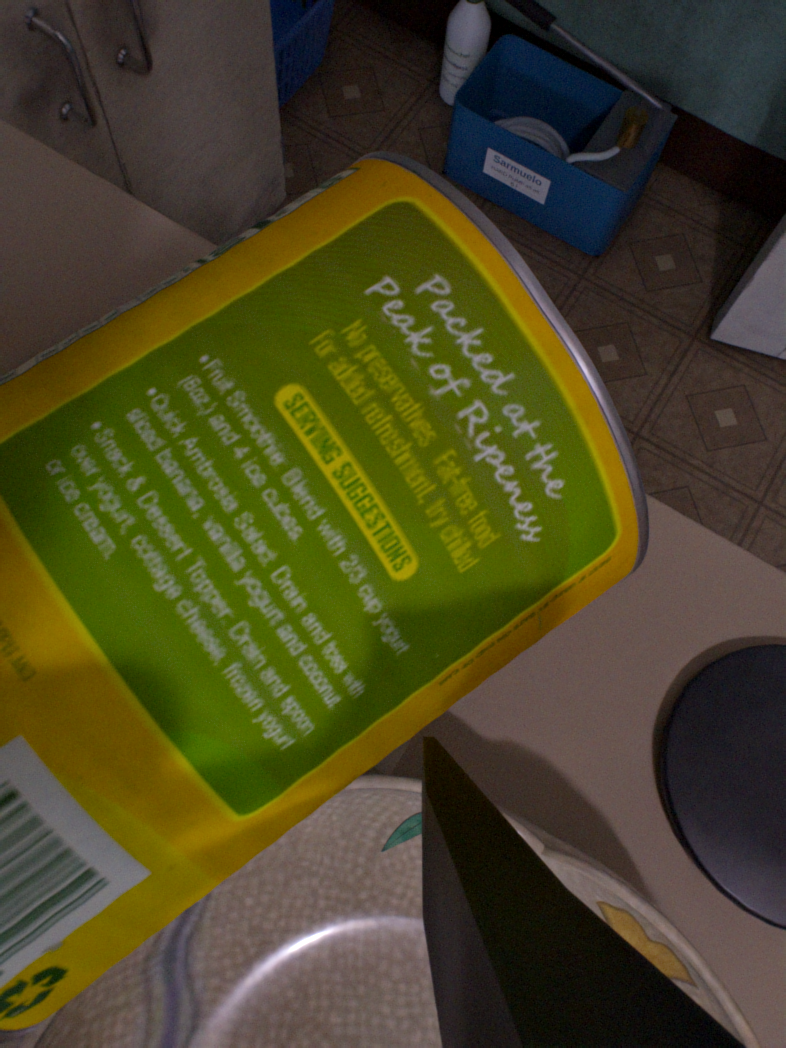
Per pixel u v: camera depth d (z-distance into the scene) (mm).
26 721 95
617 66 1435
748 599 334
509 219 1472
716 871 290
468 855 92
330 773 115
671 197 1510
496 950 77
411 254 109
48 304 358
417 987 271
